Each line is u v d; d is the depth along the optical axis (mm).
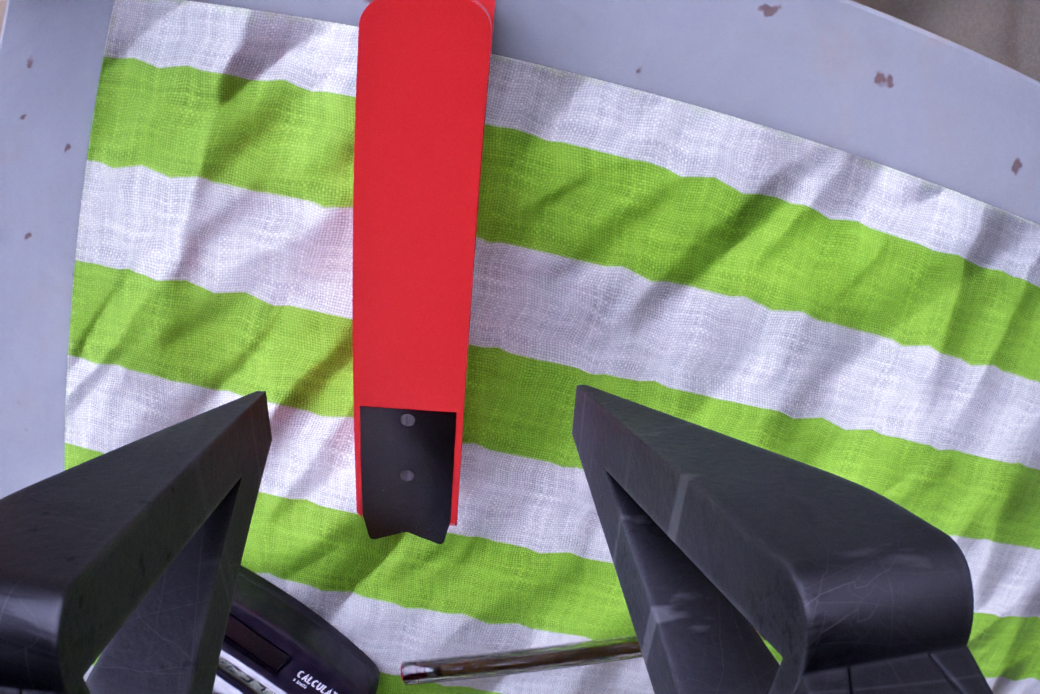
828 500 92
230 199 198
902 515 86
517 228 204
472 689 249
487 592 237
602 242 205
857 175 201
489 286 208
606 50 191
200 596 110
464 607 239
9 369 211
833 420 224
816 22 189
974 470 231
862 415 223
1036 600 250
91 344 209
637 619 121
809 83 194
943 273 211
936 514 236
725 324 213
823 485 96
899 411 224
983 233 207
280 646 219
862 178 202
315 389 215
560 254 206
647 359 216
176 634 106
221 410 126
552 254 206
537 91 193
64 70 185
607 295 210
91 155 192
